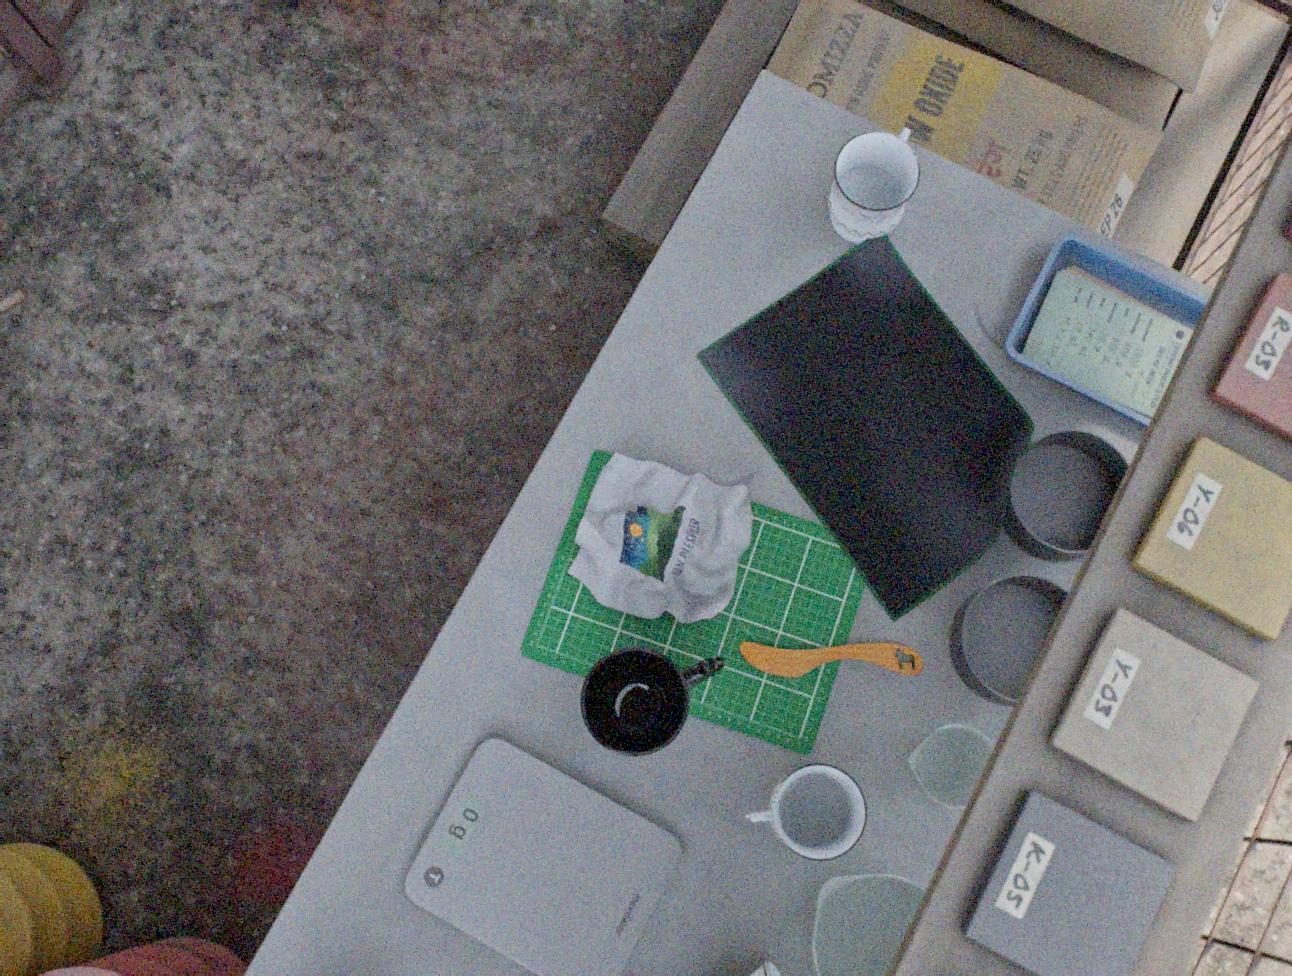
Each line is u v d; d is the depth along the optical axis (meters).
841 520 1.331
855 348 1.368
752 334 1.372
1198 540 0.870
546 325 2.278
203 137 2.346
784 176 1.409
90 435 2.236
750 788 1.281
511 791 1.262
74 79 2.368
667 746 1.289
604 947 1.234
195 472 2.223
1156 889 0.825
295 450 2.232
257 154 2.340
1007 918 0.821
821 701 1.295
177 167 2.334
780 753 1.288
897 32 1.893
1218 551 0.868
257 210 2.318
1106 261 1.369
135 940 2.072
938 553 1.326
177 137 2.346
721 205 1.402
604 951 1.233
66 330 2.273
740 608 1.313
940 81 1.877
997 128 1.863
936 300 1.382
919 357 1.367
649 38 2.388
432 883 1.242
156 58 2.376
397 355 2.266
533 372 2.261
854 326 1.372
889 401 1.357
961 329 1.375
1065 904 0.823
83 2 2.346
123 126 2.350
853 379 1.359
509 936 1.235
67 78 2.363
